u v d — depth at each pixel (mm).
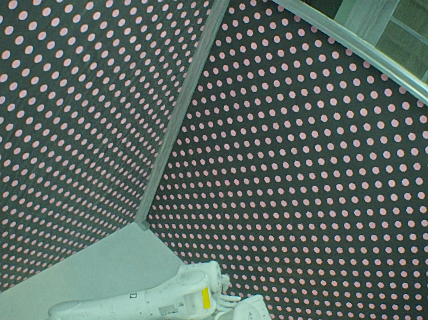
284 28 1119
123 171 1430
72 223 1388
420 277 1069
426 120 952
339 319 1285
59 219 1314
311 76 1115
